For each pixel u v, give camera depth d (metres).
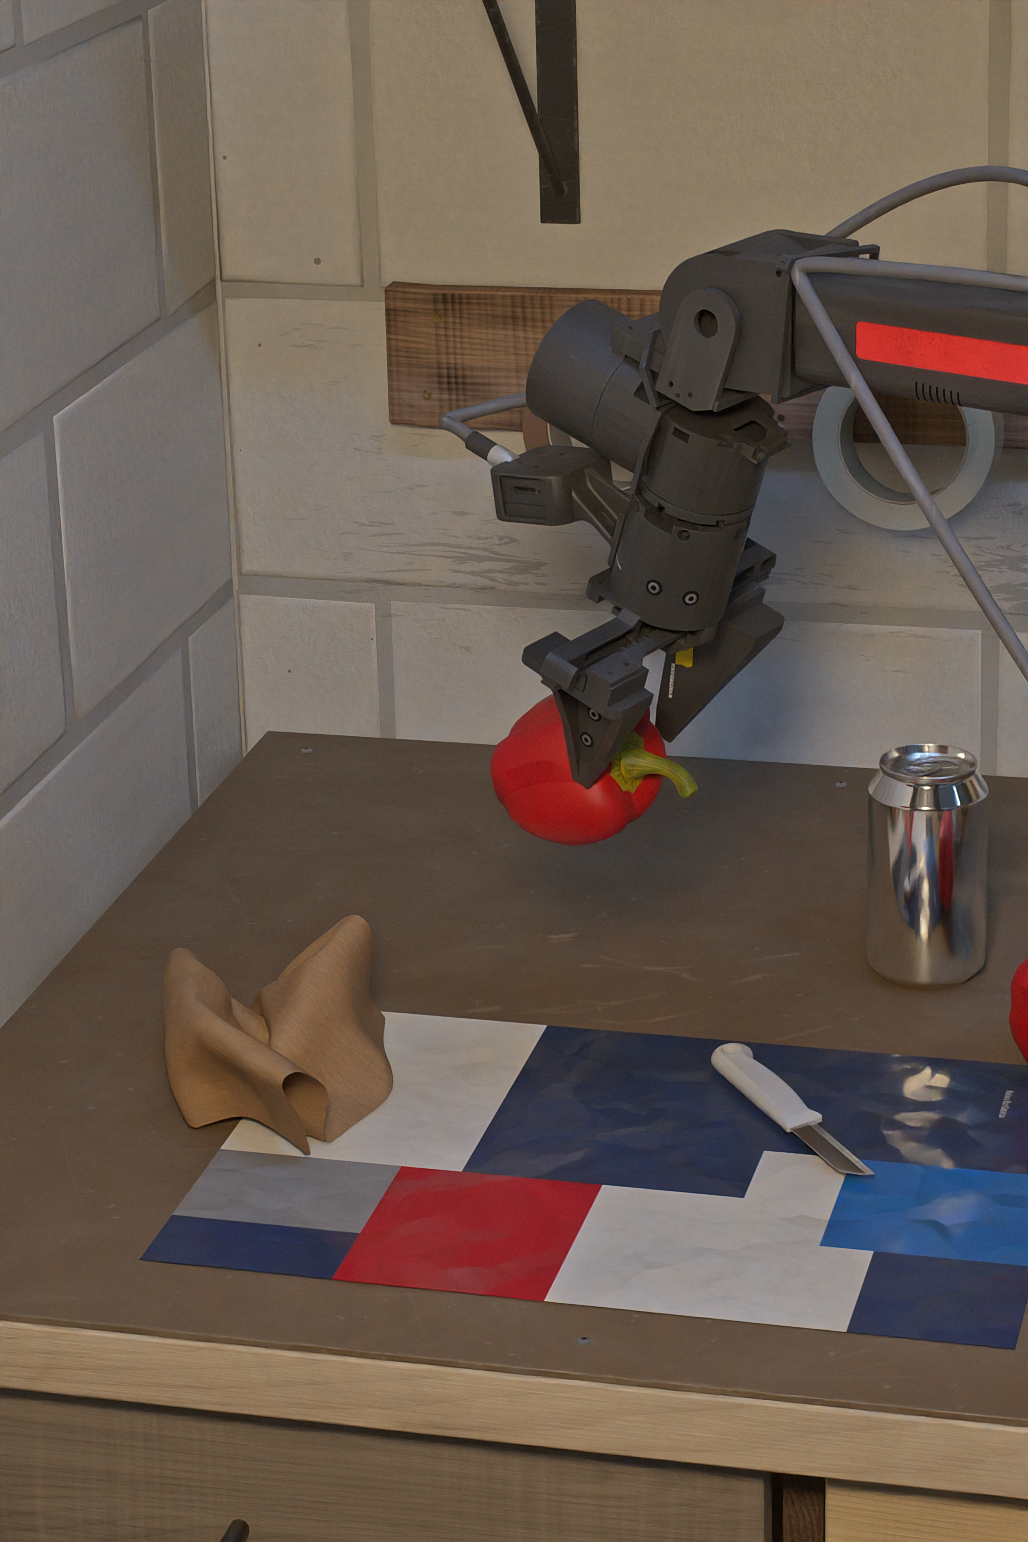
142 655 2.246
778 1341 1.661
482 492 2.348
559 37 2.225
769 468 2.296
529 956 2.077
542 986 2.037
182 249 2.270
